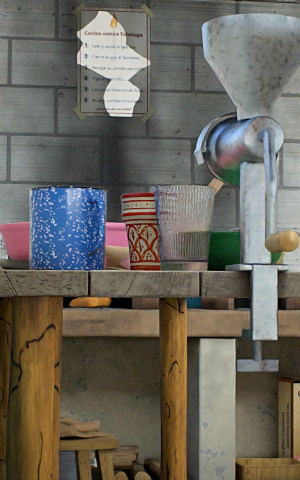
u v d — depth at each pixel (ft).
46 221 5.371
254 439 15.757
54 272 4.892
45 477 4.952
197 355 13.776
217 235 5.377
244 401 15.761
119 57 16.050
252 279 4.968
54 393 5.008
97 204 5.426
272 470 13.937
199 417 13.643
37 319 4.984
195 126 16.175
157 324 13.505
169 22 16.192
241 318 13.665
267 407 15.807
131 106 16.046
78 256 5.353
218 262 5.434
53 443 4.993
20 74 15.840
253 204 5.113
